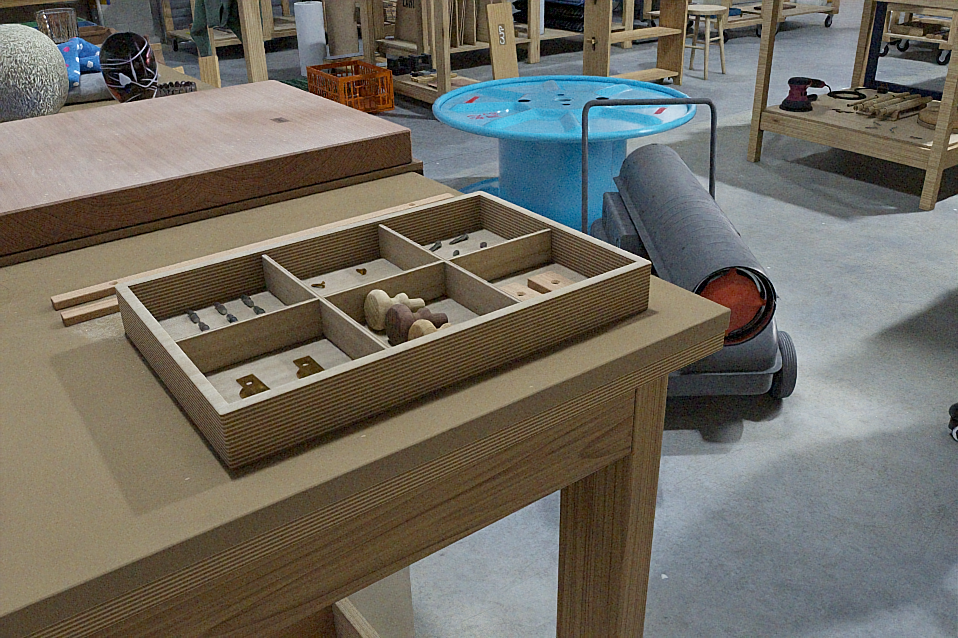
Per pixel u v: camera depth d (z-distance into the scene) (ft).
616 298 2.081
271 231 2.729
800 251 10.027
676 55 18.181
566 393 1.892
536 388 1.843
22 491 1.558
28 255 2.555
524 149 10.234
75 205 2.591
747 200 11.664
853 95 13.631
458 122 9.748
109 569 1.373
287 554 1.711
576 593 2.748
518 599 5.238
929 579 5.278
